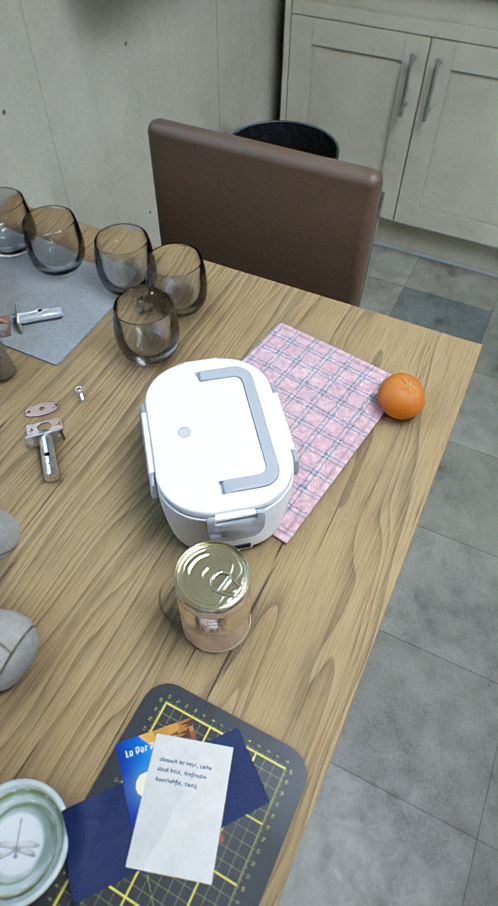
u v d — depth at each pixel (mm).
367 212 986
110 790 573
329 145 1855
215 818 558
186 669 645
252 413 710
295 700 625
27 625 625
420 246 2268
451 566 1519
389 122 1948
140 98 1447
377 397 872
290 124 1901
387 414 840
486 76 1740
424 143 1938
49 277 1044
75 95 1252
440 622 1432
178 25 1481
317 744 600
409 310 2107
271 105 2118
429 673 1361
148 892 526
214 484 652
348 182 962
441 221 2094
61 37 1165
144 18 1361
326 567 715
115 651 657
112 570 715
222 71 1743
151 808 563
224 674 641
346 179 961
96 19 1230
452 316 2087
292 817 560
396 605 1458
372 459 810
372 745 1272
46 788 557
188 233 1185
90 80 1276
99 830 554
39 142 1208
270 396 729
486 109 1799
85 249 1098
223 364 762
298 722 612
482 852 1157
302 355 924
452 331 2041
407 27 1735
